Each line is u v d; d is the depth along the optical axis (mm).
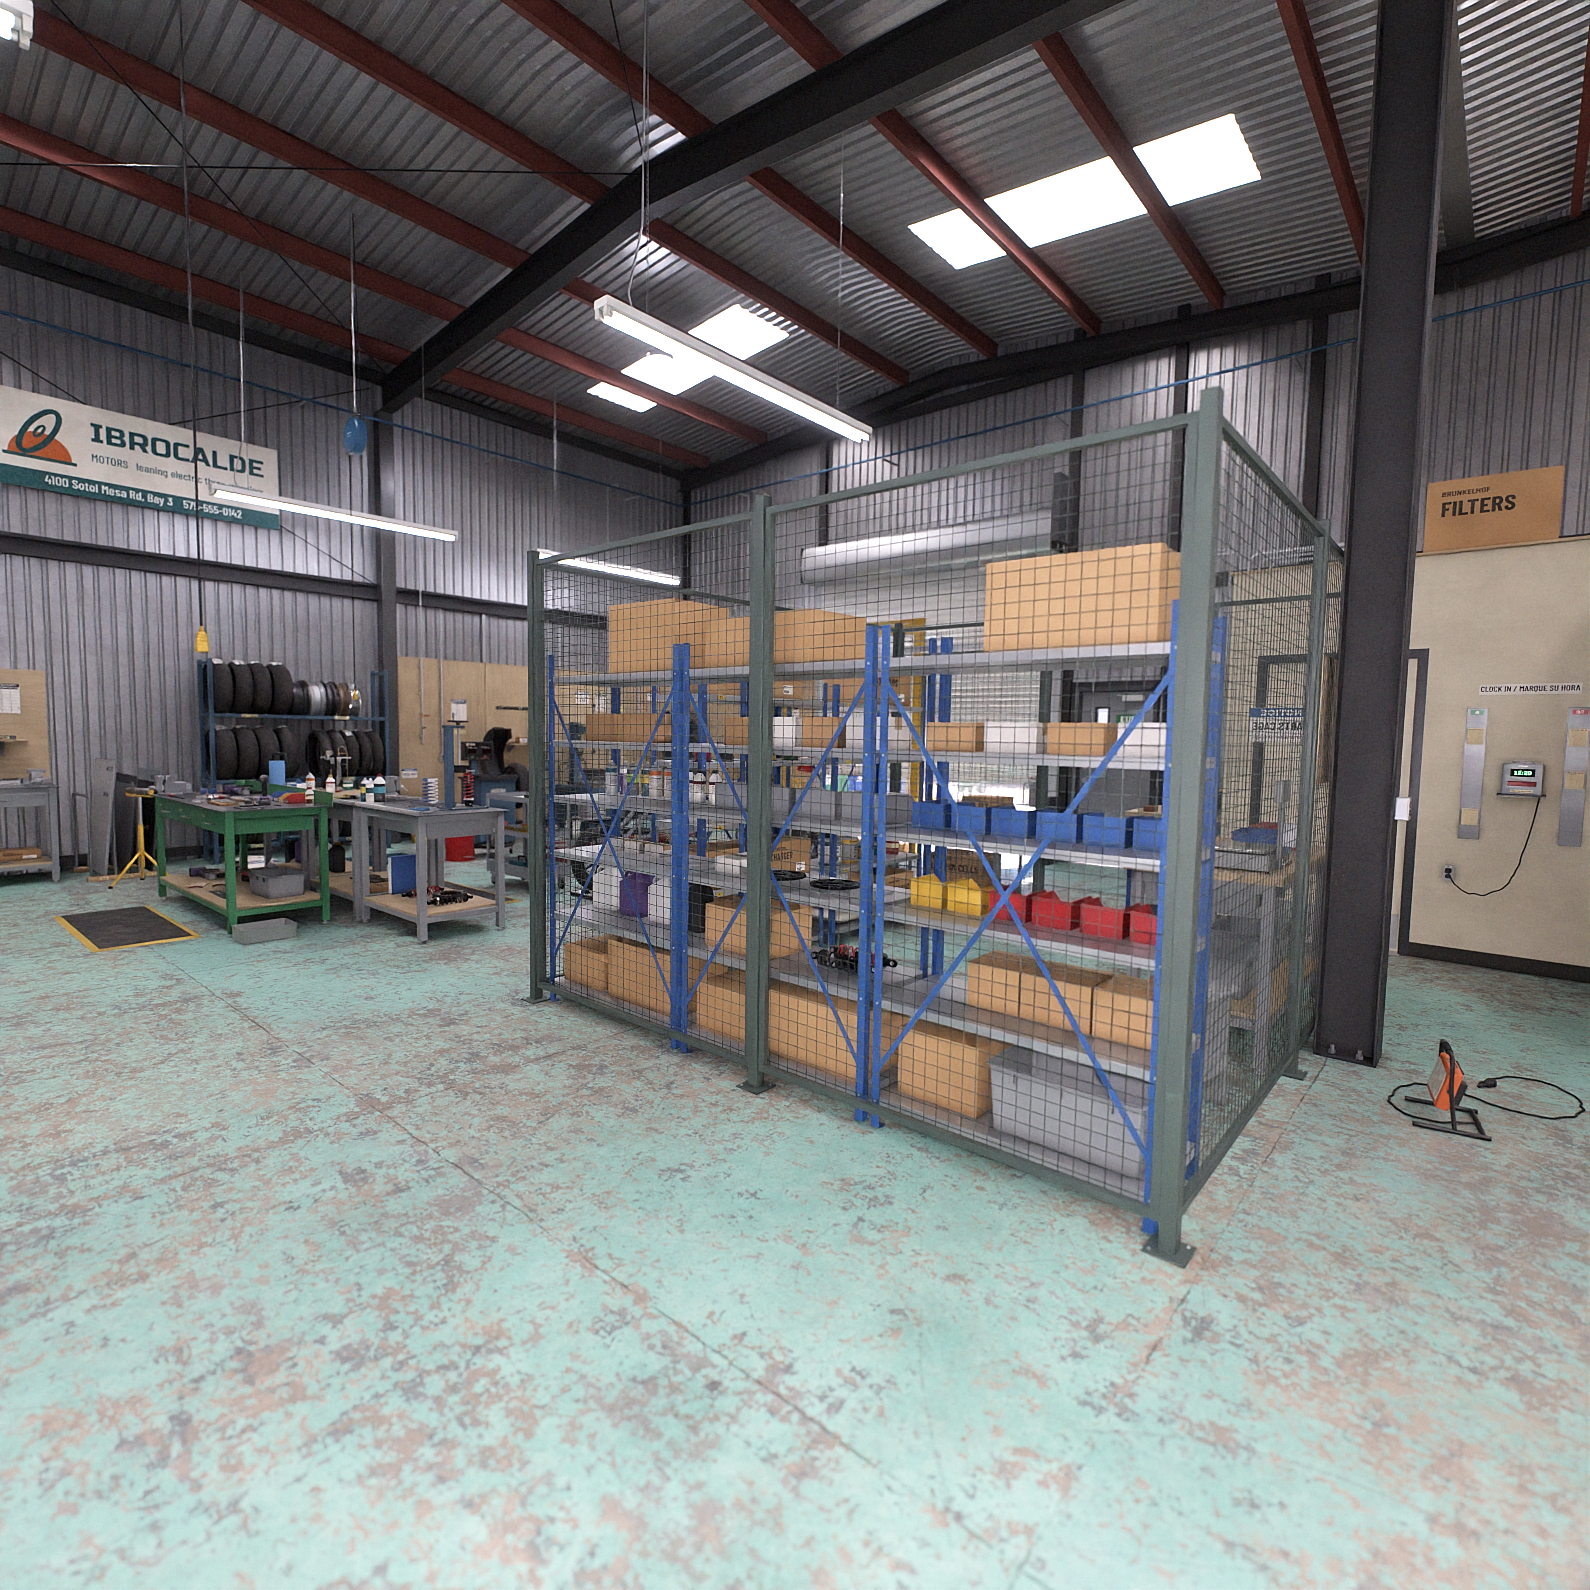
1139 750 2707
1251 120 6149
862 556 11259
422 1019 4286
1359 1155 3026
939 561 10543
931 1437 1781
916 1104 3116
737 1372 1954
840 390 11597
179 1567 1482
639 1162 2898
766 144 6123
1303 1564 1519
